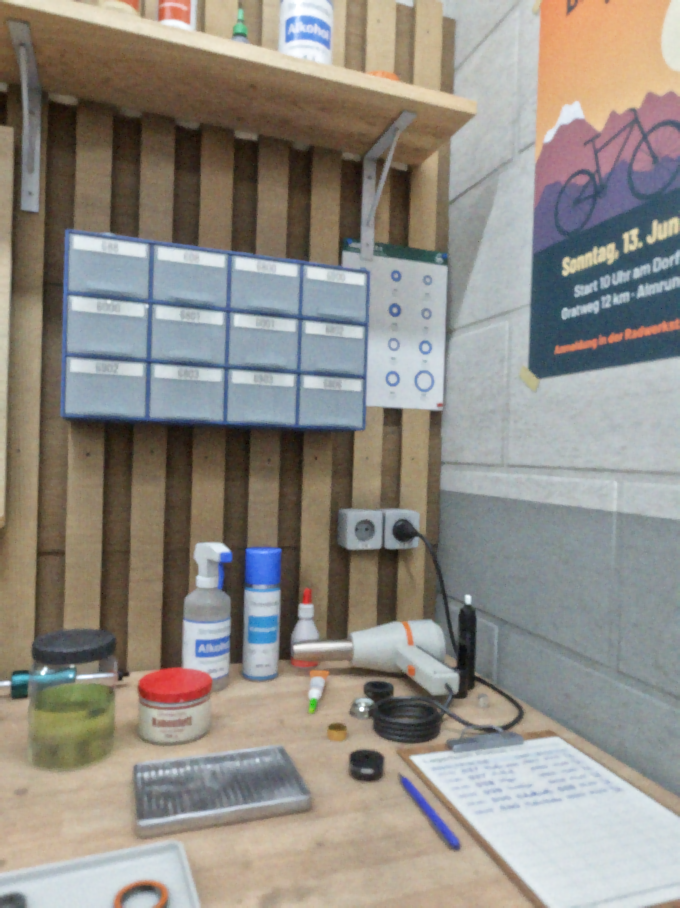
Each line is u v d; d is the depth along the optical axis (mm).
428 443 1212
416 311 1196
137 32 832
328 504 1147
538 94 979
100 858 545
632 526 783
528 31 1009
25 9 793
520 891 537
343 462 1171
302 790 673
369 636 1041
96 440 1014
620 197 814
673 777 718
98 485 1016
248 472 1105
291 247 1129
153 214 1035
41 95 976
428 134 1069
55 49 871
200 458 1069
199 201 1064
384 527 1135
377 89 947
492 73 1104
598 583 835
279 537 1133
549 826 626
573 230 896
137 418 892
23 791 668
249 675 1011
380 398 1176
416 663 963
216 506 1080
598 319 846
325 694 964
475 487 1122
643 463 769
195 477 1067
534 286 976
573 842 601
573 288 893
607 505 823
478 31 1150
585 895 528
